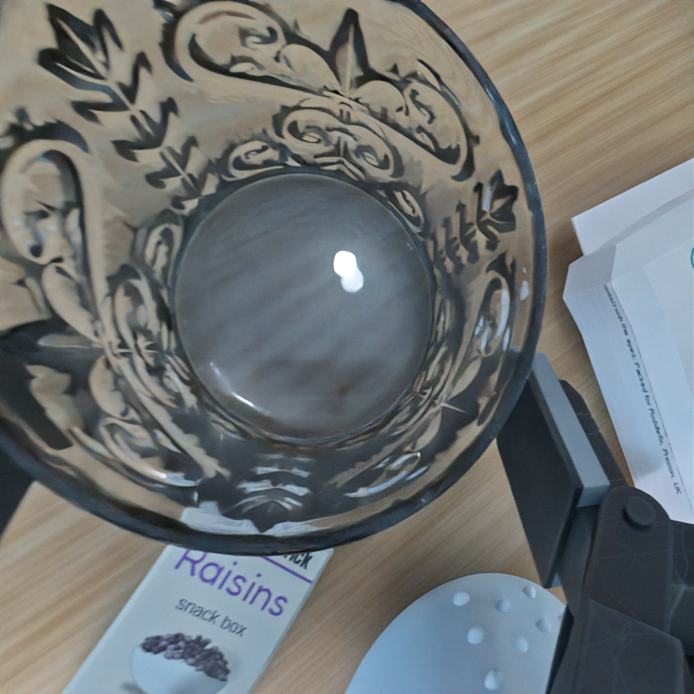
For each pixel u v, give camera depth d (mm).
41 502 133
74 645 136
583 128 207
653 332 164
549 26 201
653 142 223
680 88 230
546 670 126
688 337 166
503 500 188
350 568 165
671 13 229
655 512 82
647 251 162
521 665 125
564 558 89
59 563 135
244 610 138
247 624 139
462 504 181
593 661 54
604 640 56
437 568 177
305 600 146
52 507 134
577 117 206
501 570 188
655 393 168
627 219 184
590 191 208
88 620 137
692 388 166
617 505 80
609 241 176
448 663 127
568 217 203
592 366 207
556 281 200
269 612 141
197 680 134
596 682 53
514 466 107
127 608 128
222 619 136
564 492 86
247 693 139
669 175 193
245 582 138
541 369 105
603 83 212
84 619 137
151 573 130
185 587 133
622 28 216
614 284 162
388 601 170
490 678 119
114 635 127
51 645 134
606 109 212
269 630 141
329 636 162
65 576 135
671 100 228
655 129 223
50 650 134
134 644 128
